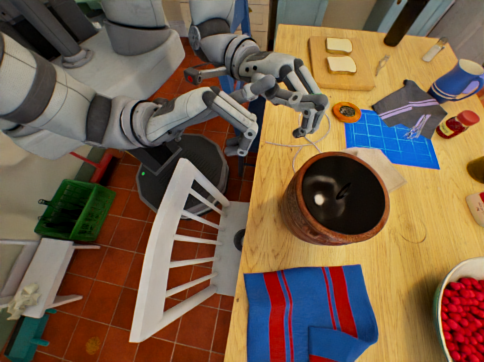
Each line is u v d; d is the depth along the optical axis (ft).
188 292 3.421
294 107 0.618
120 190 4.339
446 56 2.272
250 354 1.101
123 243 3.824
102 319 3.257
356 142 1.729
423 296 1.201
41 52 1.400
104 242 3.841
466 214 1.421
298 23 5.079
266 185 1.580
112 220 4.038
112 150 4.836
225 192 3.882
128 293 3.430
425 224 1.400
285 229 1.424
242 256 1.353
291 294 1.198
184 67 6.212
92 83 1.311
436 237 1.357
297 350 1.103
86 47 1.522
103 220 3.986
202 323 3.208
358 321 1.146
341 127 1.816
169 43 1.524
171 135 0.699
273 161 1.674
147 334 0.948
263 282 1.265
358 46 2.268
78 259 3.706
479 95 5.334
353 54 2.199
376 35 2.491
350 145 1.716
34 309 2.653
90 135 0.708
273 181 1.593
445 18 5.045
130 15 1.254
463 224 1.389
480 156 1.639
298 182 0.863
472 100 1.938
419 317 1.153
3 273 3.036
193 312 3.283
